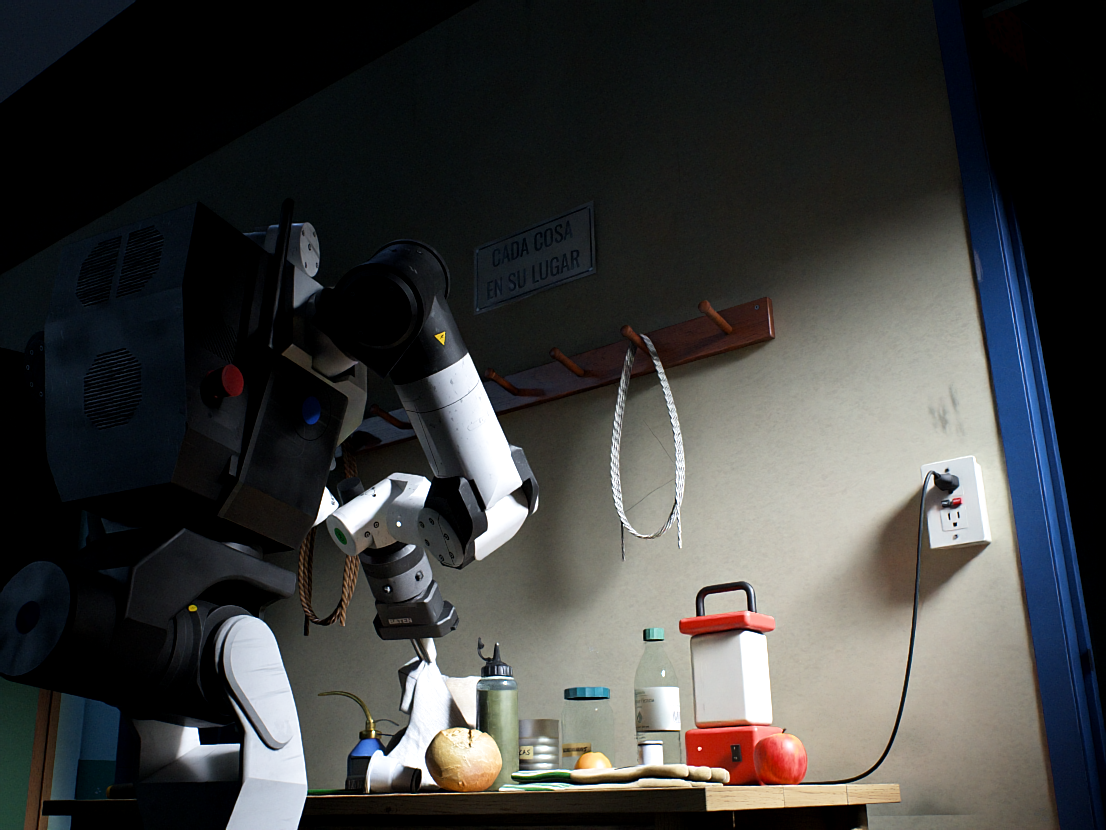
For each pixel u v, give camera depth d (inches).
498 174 91.22
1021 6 112.07
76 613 38.81
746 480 70.21
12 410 119.83
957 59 67.98
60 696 117.75
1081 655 57.43
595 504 77.06
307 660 91.36
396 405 92.10
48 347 46.82
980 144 65.74
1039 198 149.19
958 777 58.11
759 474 69.75
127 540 44.20
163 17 119.76
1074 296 179.01
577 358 80.30
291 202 48.35
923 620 61.25
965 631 59.71
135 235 46.60
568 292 83.34
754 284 73.35
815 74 74.34
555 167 87.35
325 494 64.89
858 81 72.14
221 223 46.48
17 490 118.15
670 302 77.25
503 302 87.19
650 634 66.50
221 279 45.92
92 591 39.86
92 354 45.58
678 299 76.89
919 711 60.19
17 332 139.26
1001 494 60.27
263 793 44.67
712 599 69.67
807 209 72.21
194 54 125.82
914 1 70.97
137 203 127.90
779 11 77.46
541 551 79.00
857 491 65.46
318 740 88.32
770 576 67.60
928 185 67.32
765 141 75.56
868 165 70.21
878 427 65.60
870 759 61.19
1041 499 58.80
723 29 80.20
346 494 61.09
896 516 63.63
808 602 65.68
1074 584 58.47
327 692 81.85
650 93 83.07
